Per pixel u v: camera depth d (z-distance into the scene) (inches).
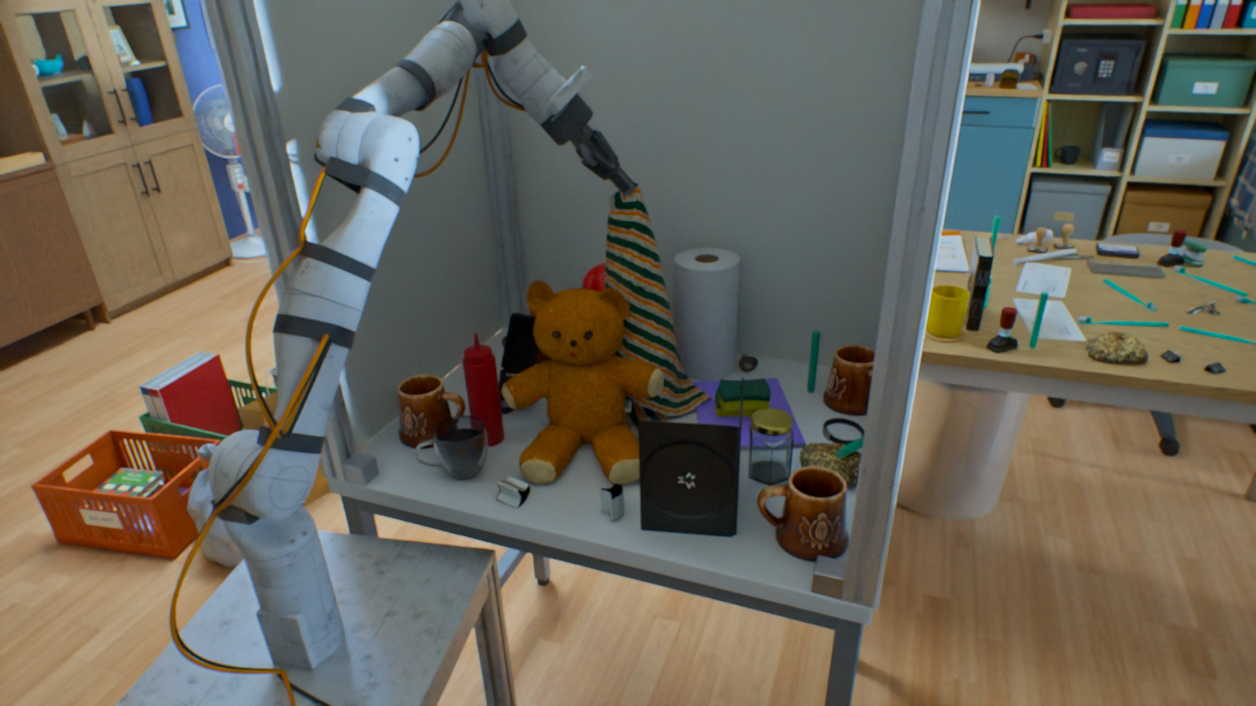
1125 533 89.72
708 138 58.30
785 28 53.04
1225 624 77.72
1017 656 75.05
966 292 68.42
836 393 56.51
